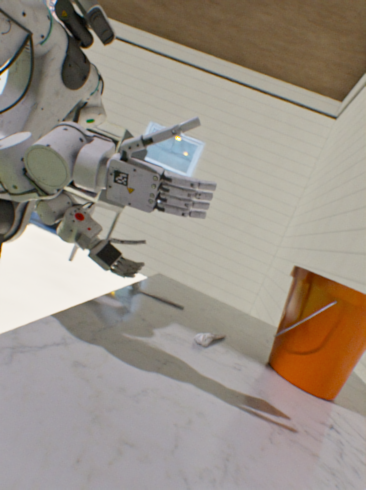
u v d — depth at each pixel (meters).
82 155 0.511
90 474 0.330
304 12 3.358
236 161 4.827
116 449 0.373
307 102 4.684
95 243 1.021
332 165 3.554
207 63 4.871
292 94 4.712
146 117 5.006
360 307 0.759
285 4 3.359
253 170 4.794
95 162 0.510
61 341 0.554
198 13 4.045
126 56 5.059
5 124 0.790
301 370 0.811
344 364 0.797
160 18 4.487
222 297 4.824
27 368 0.446
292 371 0.822
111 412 0.430
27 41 0.654
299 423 0.630
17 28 0.633
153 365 0.609
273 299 3.565
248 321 1.332
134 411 0.453
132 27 5.022
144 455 0.381
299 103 4.724
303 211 4.079
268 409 0.632
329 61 3.898
